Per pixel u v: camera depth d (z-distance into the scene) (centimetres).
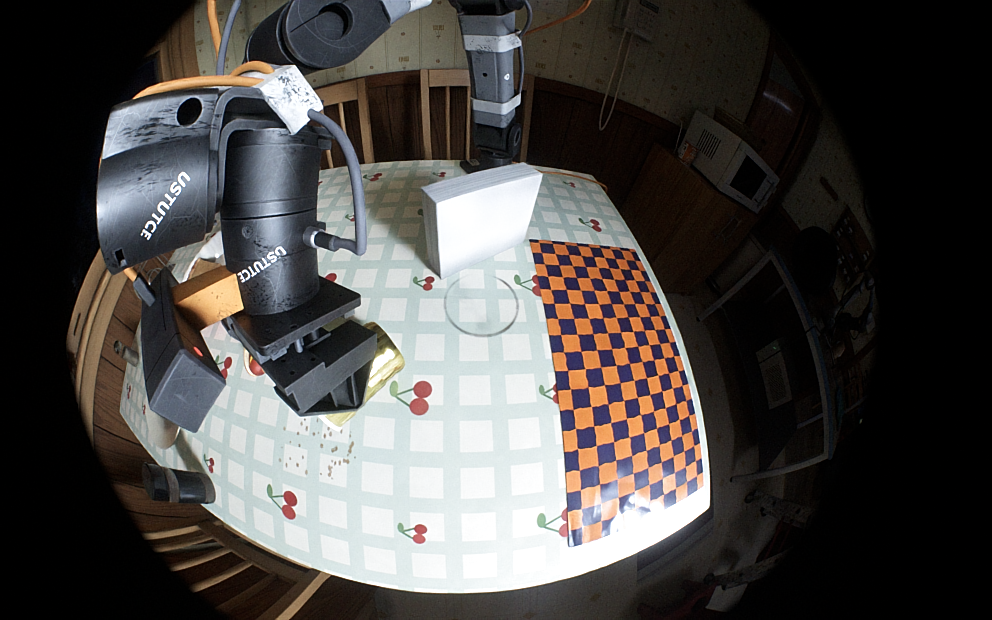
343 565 11.9
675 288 118.7
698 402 23.2
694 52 35.6
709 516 48.8
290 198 9.2
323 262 33.1
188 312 6.3
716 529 41.3
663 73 52.7
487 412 23.3
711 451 72.5
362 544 14.0
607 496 17.7
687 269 102.6
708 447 74.0
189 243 5.7
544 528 16.3
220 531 15.6
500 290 31.9
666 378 25.4
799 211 59.1
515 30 18.5
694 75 46.2
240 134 6.1
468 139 78.9
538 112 82.0
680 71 48.1
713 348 108.9
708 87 47.6
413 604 38.7
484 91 27.1
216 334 24.4
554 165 104.5
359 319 28.3
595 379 25.5
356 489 17.6
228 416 18.6
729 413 83.2
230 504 11.8
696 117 58.4
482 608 39.3
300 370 9.7
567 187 49.0
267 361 9.4
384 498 17.5
